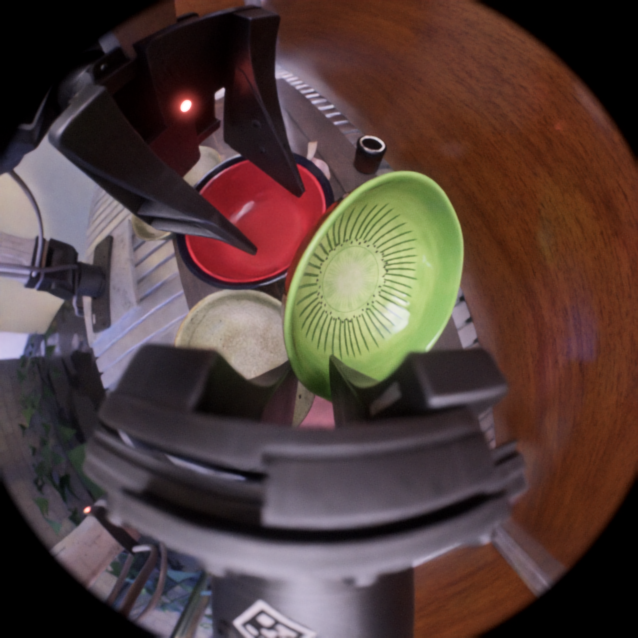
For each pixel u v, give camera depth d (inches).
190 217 3.32
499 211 5.39
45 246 3.65
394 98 6.11
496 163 4.21
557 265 3.68
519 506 5.81
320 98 10.97
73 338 39.55
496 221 5.80
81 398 38.57
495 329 8.32
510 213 4.91
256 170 7.90
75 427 37.84
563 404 4.04
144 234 8.14
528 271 5.19
